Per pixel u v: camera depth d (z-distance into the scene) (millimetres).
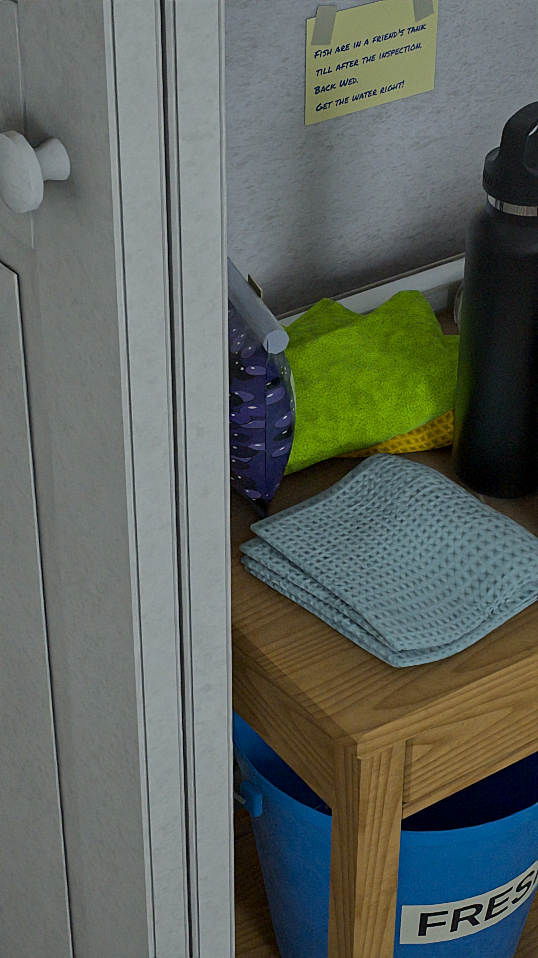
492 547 1224
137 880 1066
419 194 1574
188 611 973
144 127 812
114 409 888
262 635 1203
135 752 1007
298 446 1335
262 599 1233
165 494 923
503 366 1257
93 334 878
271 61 1420
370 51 1469
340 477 1346
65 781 1110
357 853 1203
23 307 935
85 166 829
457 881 1416
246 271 1506
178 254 857
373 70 1480
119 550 936
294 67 1435
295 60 1433
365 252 1570
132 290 850
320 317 1459
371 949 1260
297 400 1359
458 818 1676
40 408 960
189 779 1039
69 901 1175
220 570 970
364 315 1467
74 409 921
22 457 991
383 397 1346
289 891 1490
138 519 920
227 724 1033
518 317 1234
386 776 1175
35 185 823
